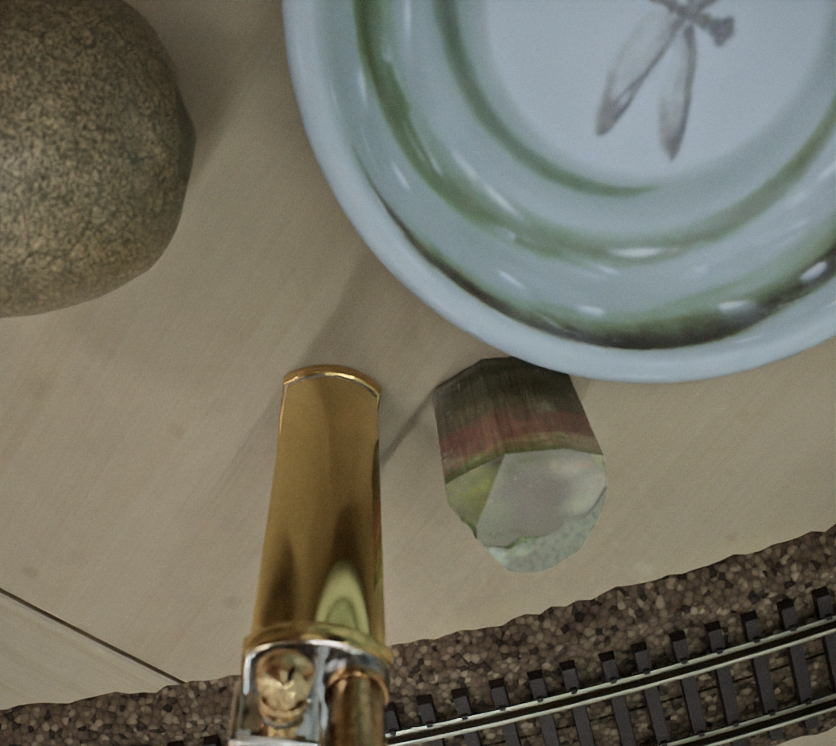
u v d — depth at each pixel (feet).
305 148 0.492
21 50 0.343
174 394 0.538
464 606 0.598
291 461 0.450
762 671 0.598
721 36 0.453
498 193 0.468
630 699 0.610
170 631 0.596
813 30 0.453
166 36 0.470
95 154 0.351
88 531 0.568
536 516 0.459
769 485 0.576
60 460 0.550
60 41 0.350
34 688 0.608
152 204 0.386
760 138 0.471
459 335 0.533
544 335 0.453
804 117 0.467
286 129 0.488
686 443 0.563
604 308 0.472
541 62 0.454
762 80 0.461
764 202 0.477
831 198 0.471
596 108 0.463
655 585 0.596
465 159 0.462
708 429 0.560
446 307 0.443
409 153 0.448
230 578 0.583
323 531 0.397
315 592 0.362
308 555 0.382
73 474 0.554
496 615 0.601
